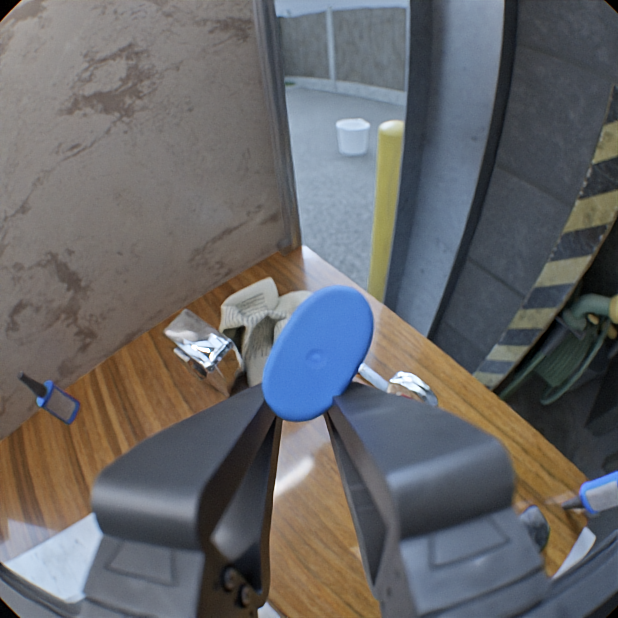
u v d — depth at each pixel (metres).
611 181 0.230
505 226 0.425
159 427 0.314
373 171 2.473
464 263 0.544
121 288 0.343
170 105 0.251
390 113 3.822
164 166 0.292
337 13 3.632
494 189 0.405
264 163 0.379
